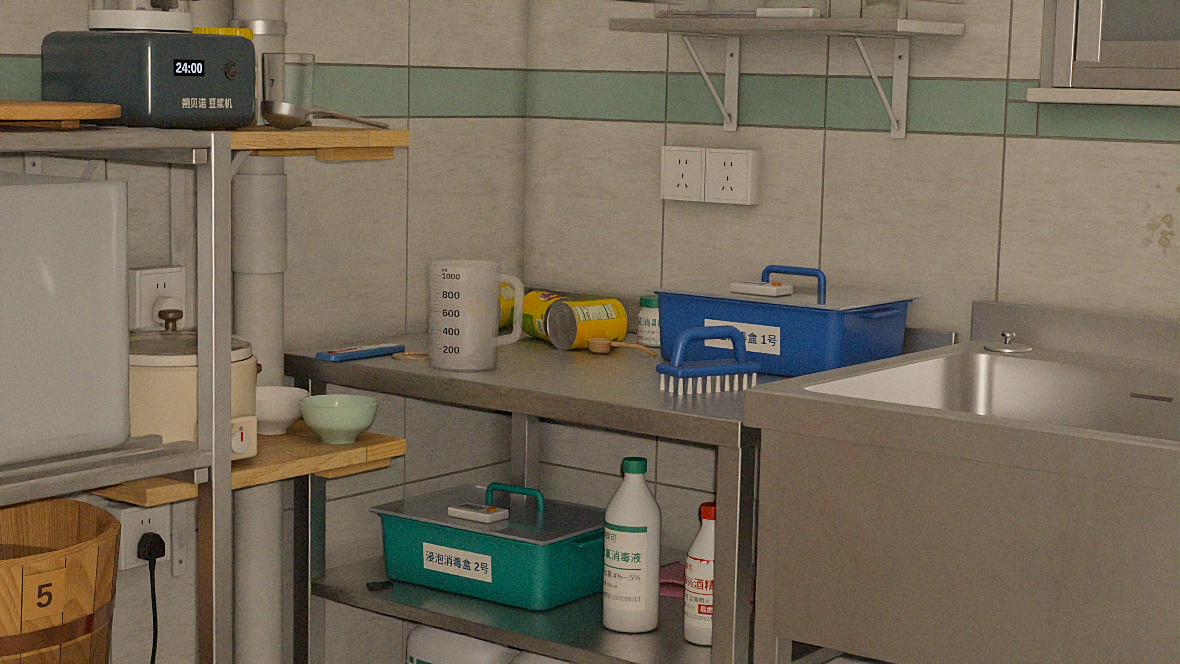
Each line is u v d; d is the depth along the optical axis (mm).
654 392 2583
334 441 2629
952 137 2813
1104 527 2067
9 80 2469
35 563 2048
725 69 3035
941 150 2826
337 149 2543
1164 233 2632
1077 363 2616
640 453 3216
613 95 3183
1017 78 2743
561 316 2962
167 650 2777
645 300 3017
